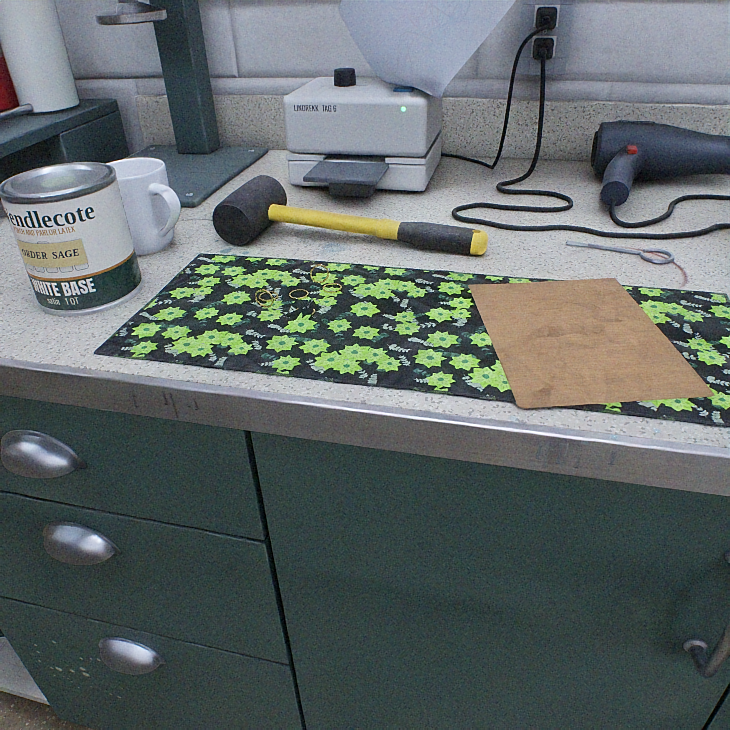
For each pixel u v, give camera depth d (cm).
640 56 89.1
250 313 59.7
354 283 64.2
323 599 65.5
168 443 57.5
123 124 114.8
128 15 80.4
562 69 87.9
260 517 60.5
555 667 62.6
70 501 66.9
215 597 70.5
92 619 81.7
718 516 46.9
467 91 97.6
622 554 51.5
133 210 68.4
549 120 95.4
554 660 61.9
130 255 62.6
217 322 58.5
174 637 78.4
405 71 79.7
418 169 84.0
